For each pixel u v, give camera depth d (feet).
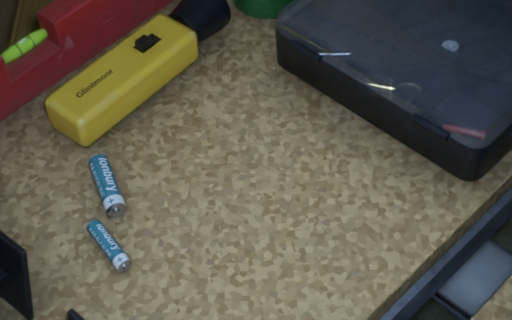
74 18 2.368
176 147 2.267
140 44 2.331
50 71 2.394
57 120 2.257
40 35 2.342
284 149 2.248
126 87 2.269
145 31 2.392
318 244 2.059
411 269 2.006
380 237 2.065
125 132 2.307
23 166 2.248
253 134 2.285
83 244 2.087
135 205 2.154
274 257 2.041
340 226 2.089
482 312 1.929
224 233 2.090
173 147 2.268
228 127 2.304
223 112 2.338
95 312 1.969
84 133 2.222
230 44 2.504
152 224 2.116
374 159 2.215
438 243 2.048
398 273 2.000
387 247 2.046
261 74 2.423
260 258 2.041
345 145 2.248
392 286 1.980
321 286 1.987
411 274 2.001
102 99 2.237
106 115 2.251
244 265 2.031
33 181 2.215
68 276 2.032
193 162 2.233
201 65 2.455
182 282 2.009
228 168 2.216
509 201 2.197
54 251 2.078
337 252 2.043
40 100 2.394
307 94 2.367
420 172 2.183
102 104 2.231
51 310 1.977
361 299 1.962
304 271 2.014
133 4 2.510
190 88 2.400
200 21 2.418
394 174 2.182
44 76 2.387
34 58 2.362
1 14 3.910
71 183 2.206
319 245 2.057
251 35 2.524
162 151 2.261
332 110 2.327
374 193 2.147
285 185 2.174
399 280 1.989
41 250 2.081
